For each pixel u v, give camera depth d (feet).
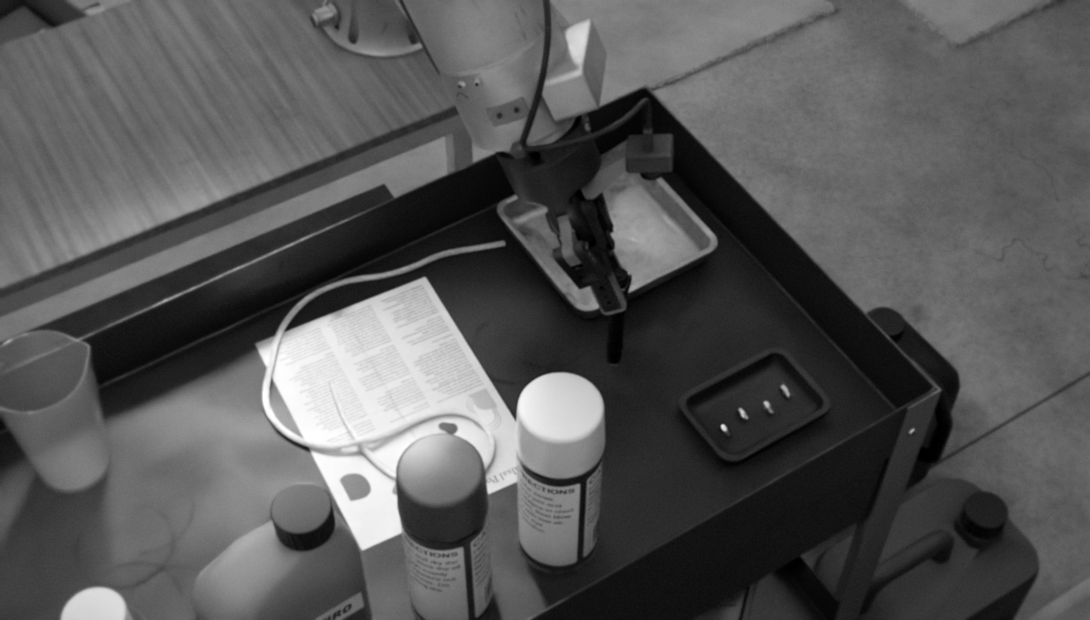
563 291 4.563
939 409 6.677
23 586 4.057
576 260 3.970
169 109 5.860
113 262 5.527
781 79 9.163
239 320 4.607
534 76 3.754
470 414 4.378
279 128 5.802
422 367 4.499
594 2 9.545
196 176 5.649
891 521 4.766
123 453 4.313
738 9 9.513
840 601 5.077
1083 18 9.512
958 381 6.845
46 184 5.620
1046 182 8.667
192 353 4.528
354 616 3.605
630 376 4.486
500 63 3.715
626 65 9.200
